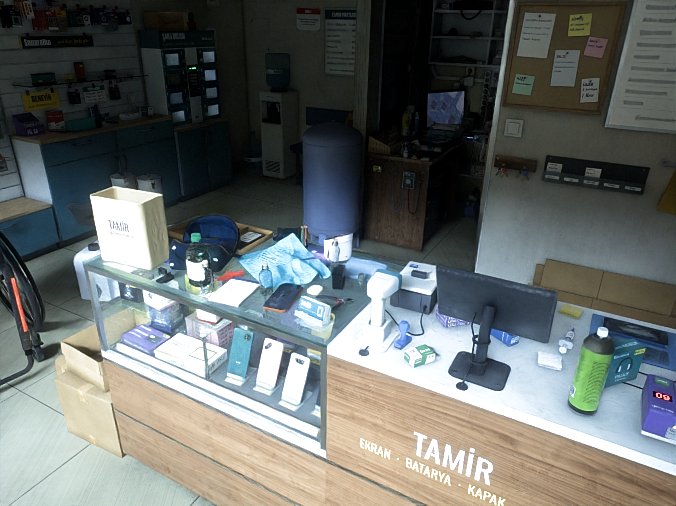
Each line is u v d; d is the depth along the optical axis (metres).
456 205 5.180
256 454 1.609
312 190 3.761
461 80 4.844
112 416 2.040
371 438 1.326
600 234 2.408
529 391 1.135
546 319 1.086
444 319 1.362
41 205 3.814
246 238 1.869
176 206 5.023
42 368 2.676
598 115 2.235
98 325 1.802
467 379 1.162
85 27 4.154
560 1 2.153
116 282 3.260
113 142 4.208
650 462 0.973
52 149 3.763
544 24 2.202
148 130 4.496
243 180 5.871
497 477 1.168
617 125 2.203
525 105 2.352
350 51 5.297
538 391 1.135
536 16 2.207
